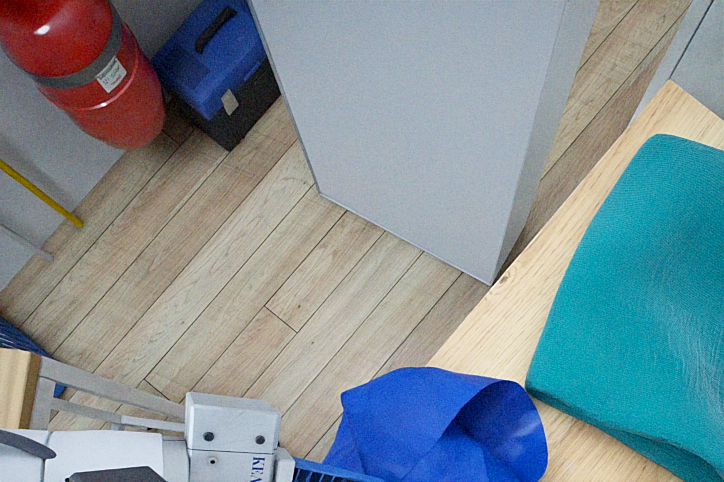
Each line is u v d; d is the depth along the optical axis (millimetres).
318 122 1043
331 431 1313
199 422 246
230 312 1329
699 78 468
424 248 1325
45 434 222
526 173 915
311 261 1333
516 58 672
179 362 1325
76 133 1221
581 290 395
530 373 410
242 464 271
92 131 1069
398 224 1277
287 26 834
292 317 1327
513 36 645
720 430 368
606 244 388
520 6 605
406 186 1096
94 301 1334
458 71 741
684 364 381
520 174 865
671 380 382
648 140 405
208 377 1321
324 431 1312
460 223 1123
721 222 382
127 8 1128
